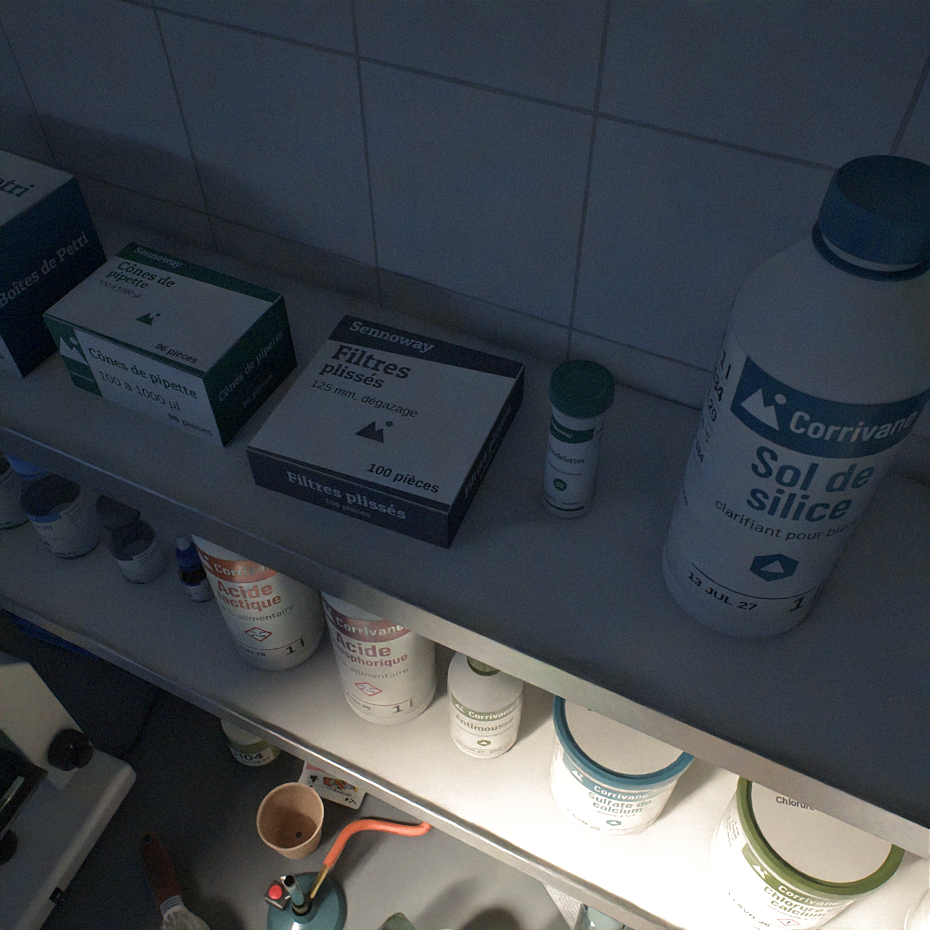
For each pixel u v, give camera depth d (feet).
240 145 2.021
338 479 1.673
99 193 2.373
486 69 1.618
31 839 3.497
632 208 1.682
